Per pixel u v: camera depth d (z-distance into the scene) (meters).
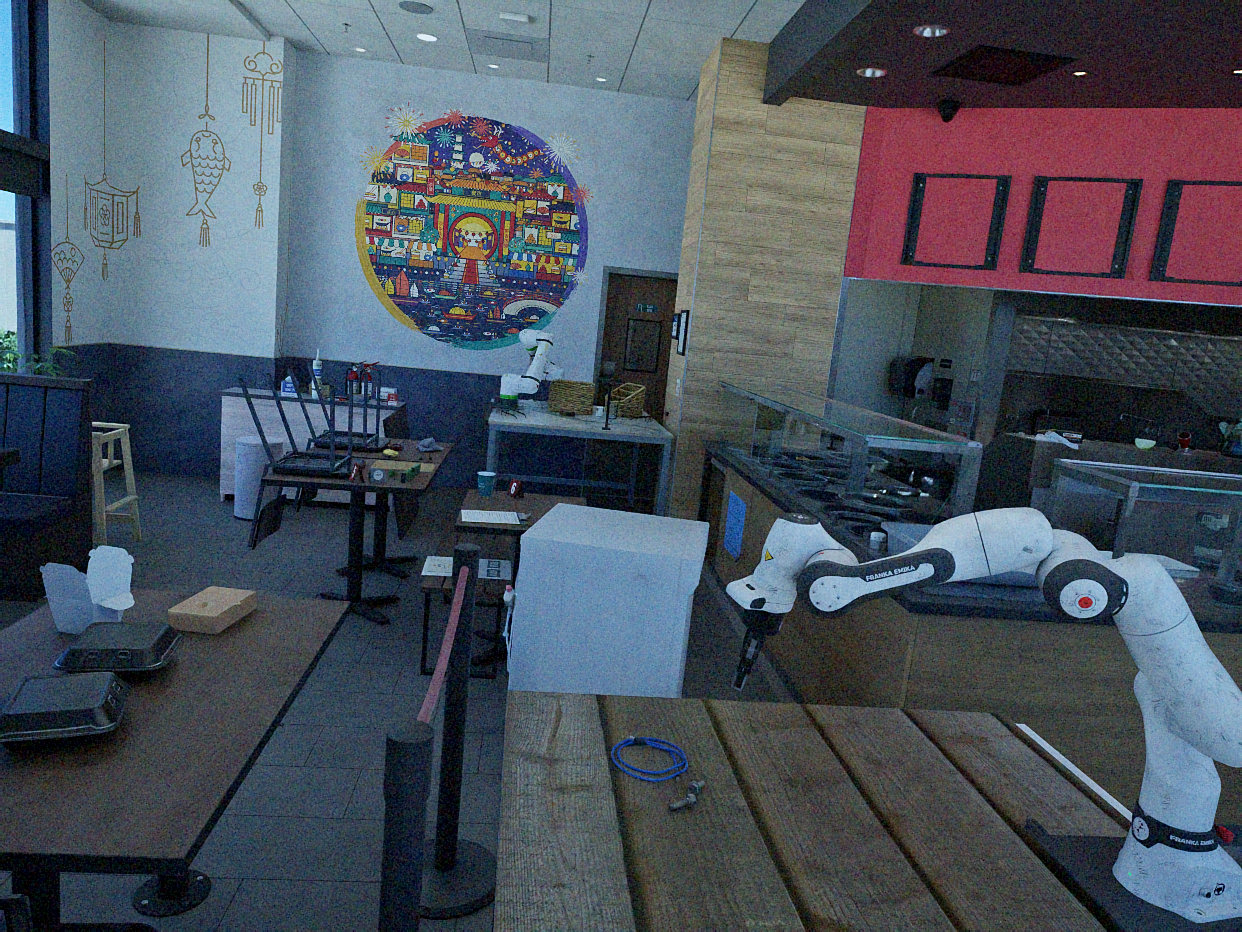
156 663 1.885
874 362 7.980
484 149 7.402
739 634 4.778
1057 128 5.550
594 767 1.774
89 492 4.643
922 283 5.971
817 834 1.613
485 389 7.753
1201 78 4.724
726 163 5.916
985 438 6.755
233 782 1.557
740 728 2.015
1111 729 2.922
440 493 7.574
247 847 2.552
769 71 5.740
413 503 6.615
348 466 4.359
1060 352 8.433
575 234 7.599
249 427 6.454
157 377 7.135
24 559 4.168
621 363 7.982
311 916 2.297
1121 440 8.522
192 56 6.746
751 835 1.588
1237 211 5.234
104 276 6.881
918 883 1.495
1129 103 5.289
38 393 4.473
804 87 5.636
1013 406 8.353
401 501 6.114
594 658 3.045
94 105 6.524
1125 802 2.979
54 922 1.636
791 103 5.886
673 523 3.439
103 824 1.400
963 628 2.803
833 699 3.399
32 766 1.541
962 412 6.845
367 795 2.880
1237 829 3.090
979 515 1.451
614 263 7.676
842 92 5.663
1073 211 5.570
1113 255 5.506
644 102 7.458
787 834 1.603
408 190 7.402
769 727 2.035
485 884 2.451
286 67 6.906
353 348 7.592
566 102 7.398
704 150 6.080
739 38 5.768
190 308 7.075
